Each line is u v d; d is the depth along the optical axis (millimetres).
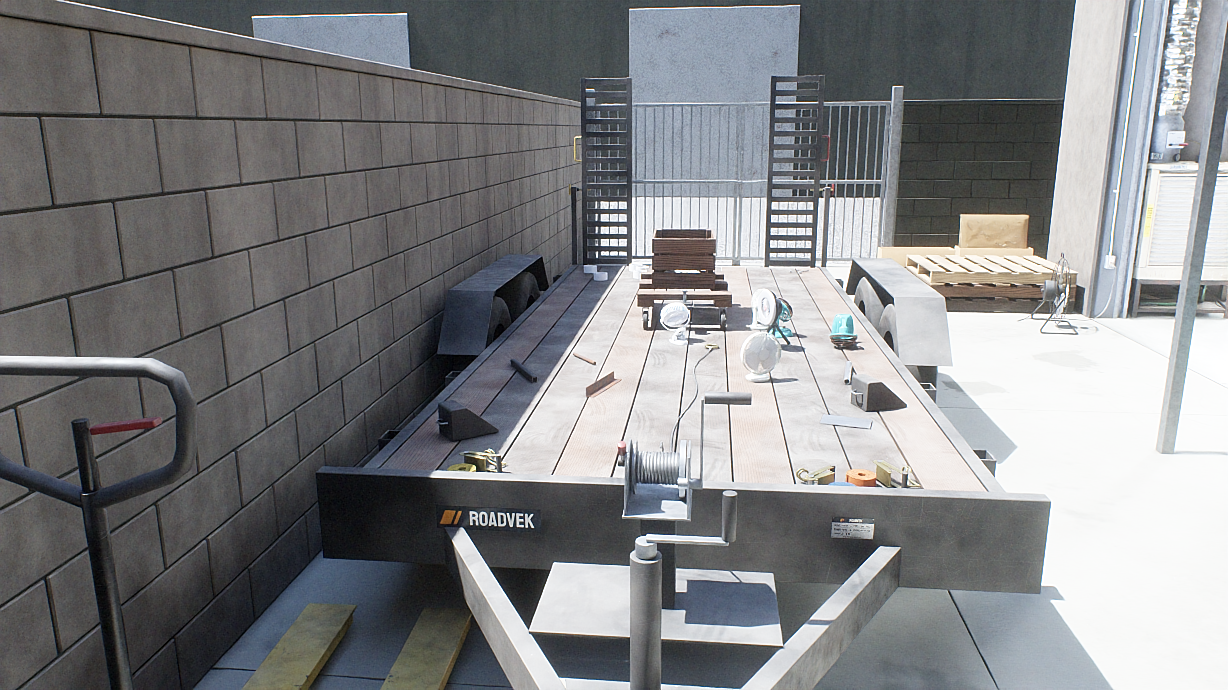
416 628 2675
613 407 3437
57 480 1366
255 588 2858
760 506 2360
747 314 5139
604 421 3273
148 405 2294
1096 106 7280
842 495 2327
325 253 3327
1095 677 2552
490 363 4095
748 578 2169
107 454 2144
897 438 3076
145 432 2294
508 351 4314
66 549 2009
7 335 1829
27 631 1898
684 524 2397
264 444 2896
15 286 1847
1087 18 7493
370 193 3750
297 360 3120
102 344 2114
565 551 2457
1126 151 6989
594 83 6772
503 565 2489
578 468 2821
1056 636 2758
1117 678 2547
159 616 2358
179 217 2410
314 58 3176
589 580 2164
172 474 1333
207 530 2577
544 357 4203
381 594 3032
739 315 5113
